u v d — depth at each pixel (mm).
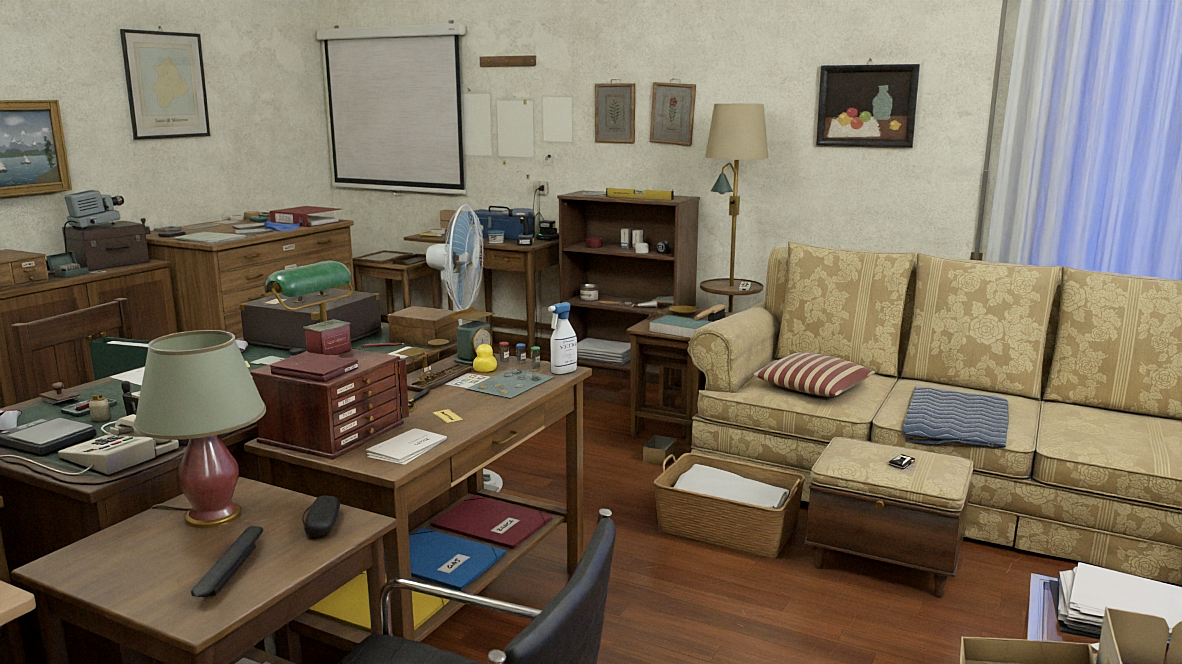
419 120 5793
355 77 5953
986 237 4423
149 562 1855
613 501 3666
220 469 1991
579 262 5405
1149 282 3462
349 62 5948
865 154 4599
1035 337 3631
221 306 4716
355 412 2284
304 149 6059
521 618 2853
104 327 3174
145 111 4977
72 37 4580
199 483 1970
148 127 5006
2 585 1694
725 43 4801
